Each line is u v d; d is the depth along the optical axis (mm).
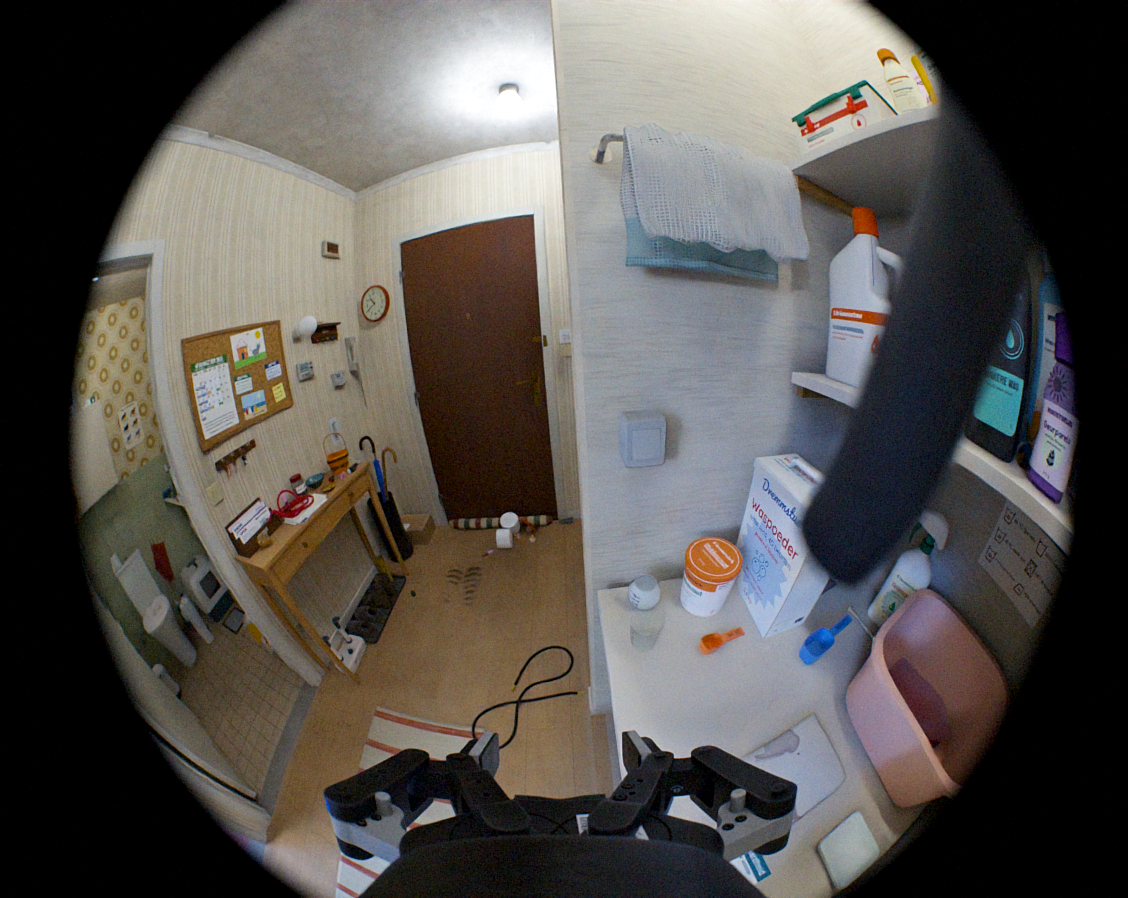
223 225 349
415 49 322
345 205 1187
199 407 446
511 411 1933
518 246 1554
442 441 1980
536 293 1671
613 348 423
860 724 152
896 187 145
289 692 671
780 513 390
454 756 69
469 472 2077
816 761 149
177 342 290
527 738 818
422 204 1377
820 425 489
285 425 995
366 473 1381
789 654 344
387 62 326
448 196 1380
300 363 1073
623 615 504
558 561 1834
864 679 190
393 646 1167
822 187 277
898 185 137
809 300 395
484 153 1267
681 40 188
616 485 506
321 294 1188
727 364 437
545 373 1844
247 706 421
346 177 988
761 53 167
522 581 1681
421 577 1677
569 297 436
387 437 1941
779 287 389
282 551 693
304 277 1011
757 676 330
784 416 477
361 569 1505
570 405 1941
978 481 142
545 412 1949
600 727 860
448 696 965
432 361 1775
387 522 1540
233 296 551
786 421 481
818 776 126
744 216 252
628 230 328
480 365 1810
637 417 426
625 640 452
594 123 287
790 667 321
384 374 1773
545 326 1738
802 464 387
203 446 469
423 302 1629
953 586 162
